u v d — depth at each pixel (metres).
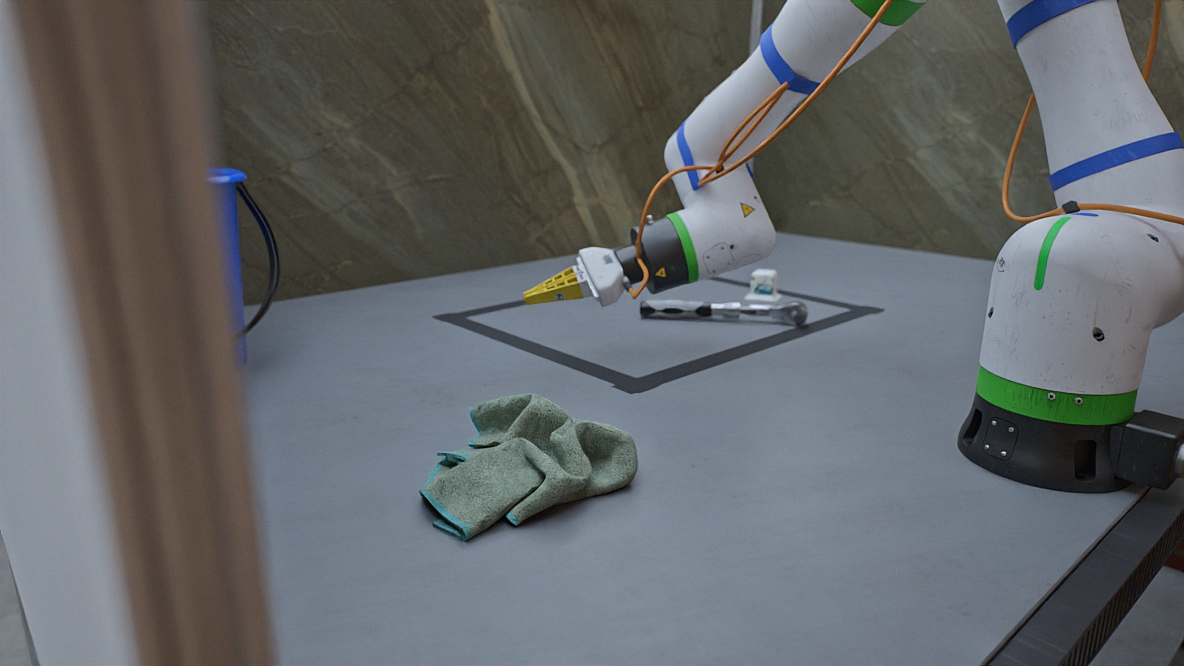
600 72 1.859
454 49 1.587
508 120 1.710
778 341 1.200
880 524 0.672
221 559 0.156
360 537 0.650
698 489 0.732
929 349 1.162
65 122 0.121
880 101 1.973
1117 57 0.834
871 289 1.550
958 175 1.862
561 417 0.760
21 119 0.119
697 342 1.195
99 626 0.173
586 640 0.524
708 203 1.060
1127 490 0.736
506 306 1.413
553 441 0.724
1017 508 0.701
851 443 0.834
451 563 0.613
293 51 1.378
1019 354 0.737
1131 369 0.712
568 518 0.679
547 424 0.759
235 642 0.159
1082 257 0.688
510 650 0.515
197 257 0.137
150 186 0.134
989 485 0.743
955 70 1.826
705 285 1.585
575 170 1.869
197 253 0.137
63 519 0.195
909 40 1.893
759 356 1.127
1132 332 0.700
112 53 0.123
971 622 0.546
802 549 0.633
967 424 0.815
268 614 0.160
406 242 1.602
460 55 1.599
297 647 0.519
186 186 0.133
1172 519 0.692
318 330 1.259
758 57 0.964
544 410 0.758
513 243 1.788
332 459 0.795
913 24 1.879
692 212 1.056
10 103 0.125
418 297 1.481
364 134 1.495
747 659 0.507
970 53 1.795
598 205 1.943
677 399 0.959
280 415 0.909
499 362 1.099
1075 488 0.729
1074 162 0.849
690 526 0.667
